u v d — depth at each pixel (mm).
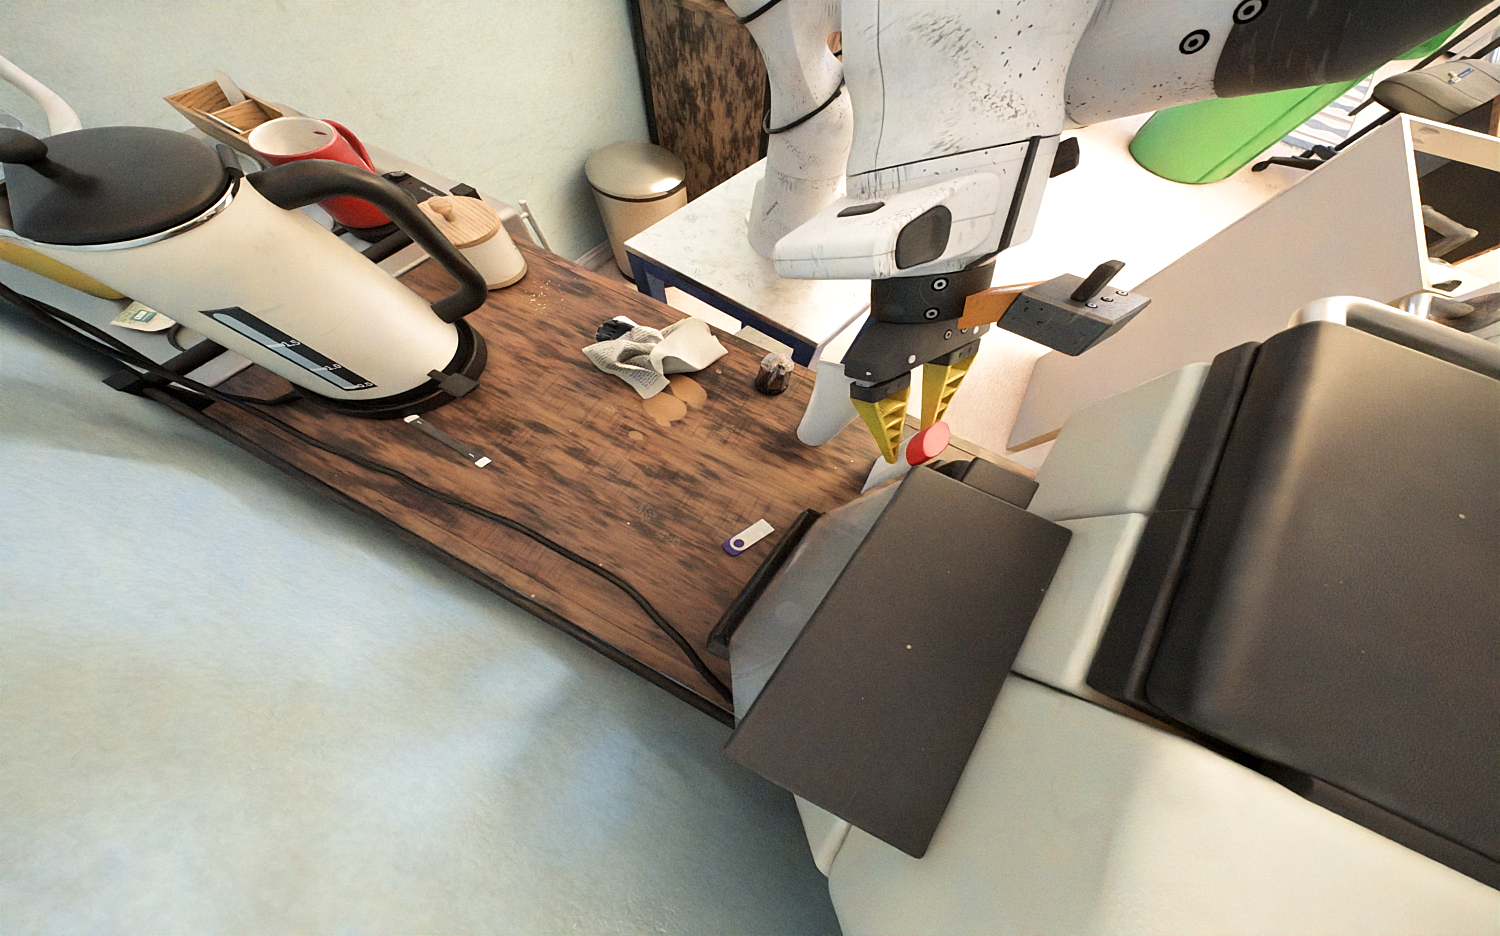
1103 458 179
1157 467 152
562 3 927
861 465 422
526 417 418
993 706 138
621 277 1562
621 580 361
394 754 175
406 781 165
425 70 825
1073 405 1170
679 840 211
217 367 436
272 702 169
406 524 372
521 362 440
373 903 121
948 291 205
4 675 130
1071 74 170
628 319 454
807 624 142
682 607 361
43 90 438
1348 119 2310
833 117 446
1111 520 150
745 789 294
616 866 177
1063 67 146
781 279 636
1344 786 88
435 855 143
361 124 806
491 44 878
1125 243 1818
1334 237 725
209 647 180
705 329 431
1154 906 79
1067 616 138
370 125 816
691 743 320
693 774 278
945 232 165
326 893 118
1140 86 164
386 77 789
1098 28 154
